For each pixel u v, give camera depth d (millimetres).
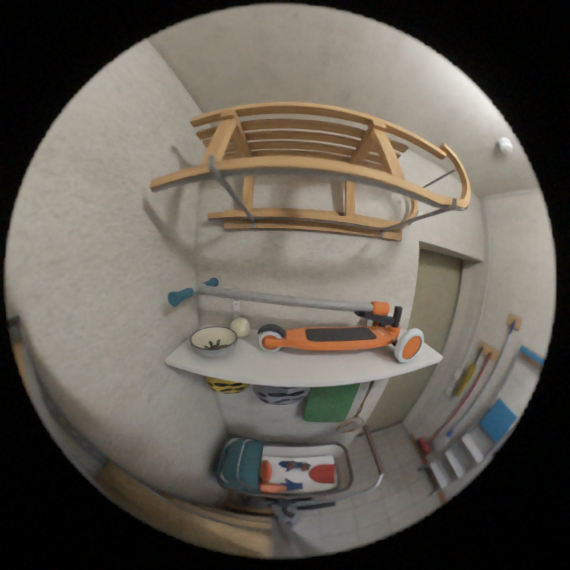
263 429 801
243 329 547
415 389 1034
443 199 205
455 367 697
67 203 73
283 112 251
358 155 363
